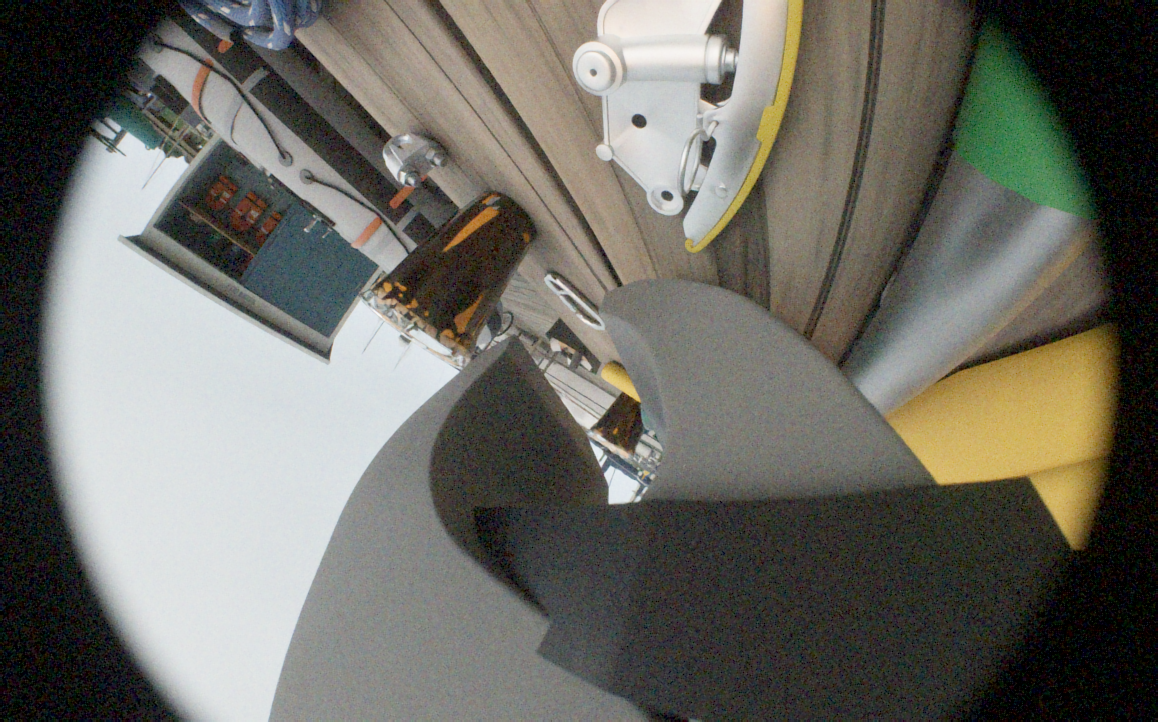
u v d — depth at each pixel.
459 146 0.145
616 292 0.075
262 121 0.468
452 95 0.105
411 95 0.115
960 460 0.069
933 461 0.086
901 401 0.070
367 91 0.125
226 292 1.956
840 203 0.061
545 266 0.252
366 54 0.093
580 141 0.102
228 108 0.390
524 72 0.080
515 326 5.680
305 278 2.621
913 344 0.051
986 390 0.050
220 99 0.361
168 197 1.192
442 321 0.154
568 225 0.169
